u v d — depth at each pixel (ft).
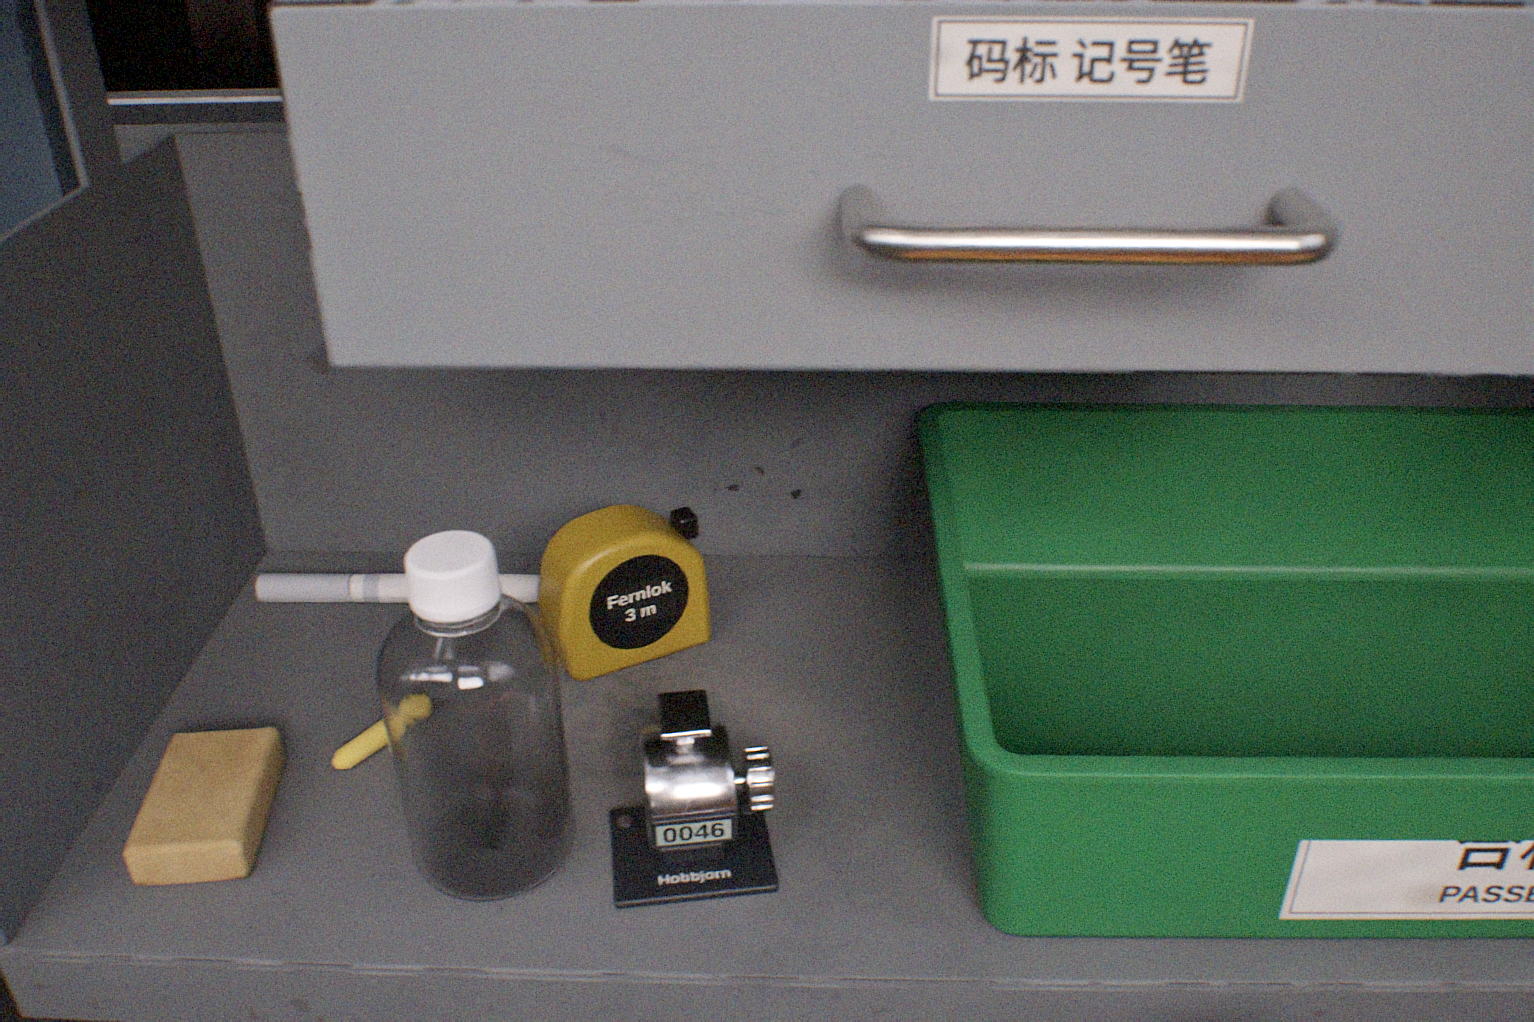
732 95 0.968
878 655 1.982
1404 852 1.395
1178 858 1.411
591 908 1.554
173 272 1.900
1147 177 0.987
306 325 2.042
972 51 0.944
